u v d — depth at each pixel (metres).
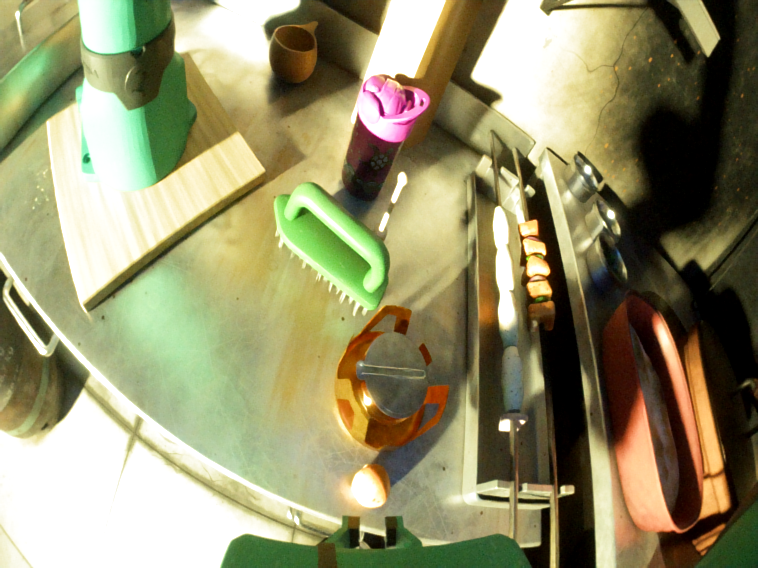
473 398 0.348
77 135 0.263
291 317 0.327
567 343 0.619
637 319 0.416
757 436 0.393
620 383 0.313
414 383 0.291
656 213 0.710
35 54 0.211
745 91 0.441
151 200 0.290
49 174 0.230
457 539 0.265
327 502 0.243
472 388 0.359
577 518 0.394
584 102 0.599
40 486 0.339
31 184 0.207
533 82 0.602
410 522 0.261
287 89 0.525
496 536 0.162
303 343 0.319
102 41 0.182
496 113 0.642
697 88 0.494
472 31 0.570
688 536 0.244
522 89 0.616
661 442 0.280
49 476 0.380
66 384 0.561
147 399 0.208
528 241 0.482
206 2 0.564
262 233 0.363
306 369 0.305
